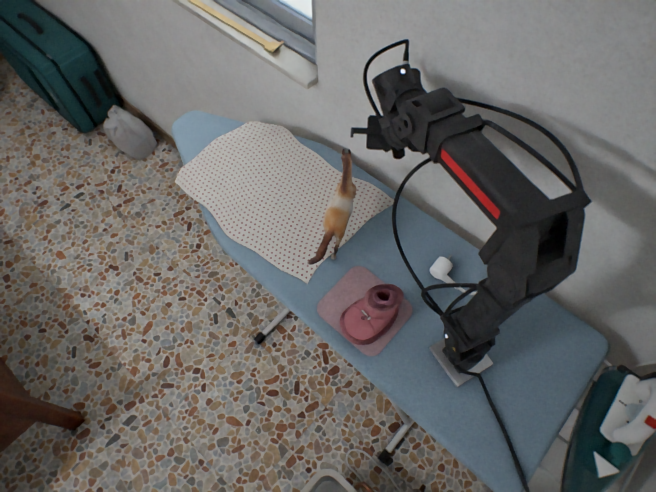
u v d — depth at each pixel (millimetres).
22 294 1925
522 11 644
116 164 2254
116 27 1772
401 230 1032
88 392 1727
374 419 1665
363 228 1036
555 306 939
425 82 856
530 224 495
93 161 2265
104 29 1881
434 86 847
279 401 1700
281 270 986
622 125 654
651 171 670
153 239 2045
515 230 493
